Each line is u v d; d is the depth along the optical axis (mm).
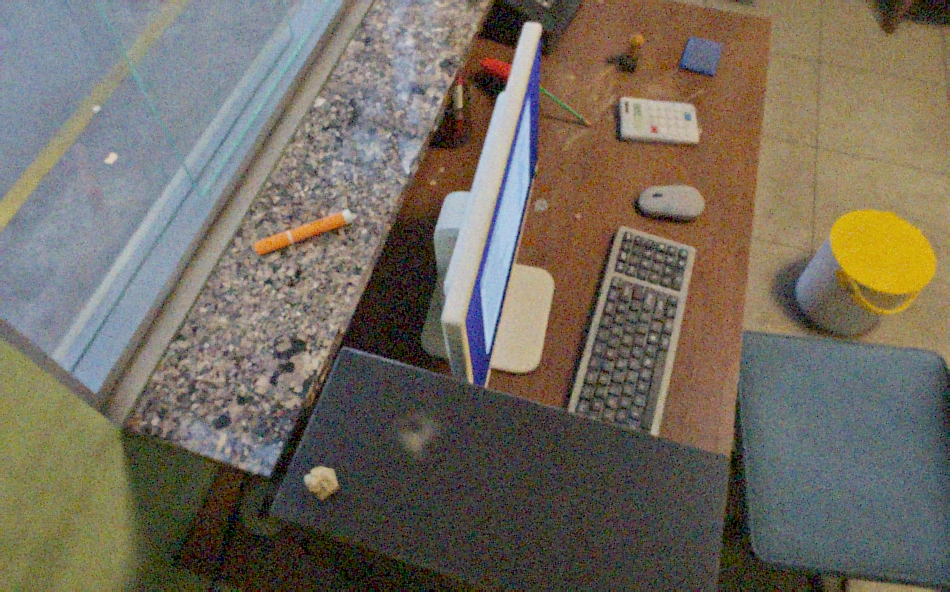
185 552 890
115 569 758
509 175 782
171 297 780
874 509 1150
